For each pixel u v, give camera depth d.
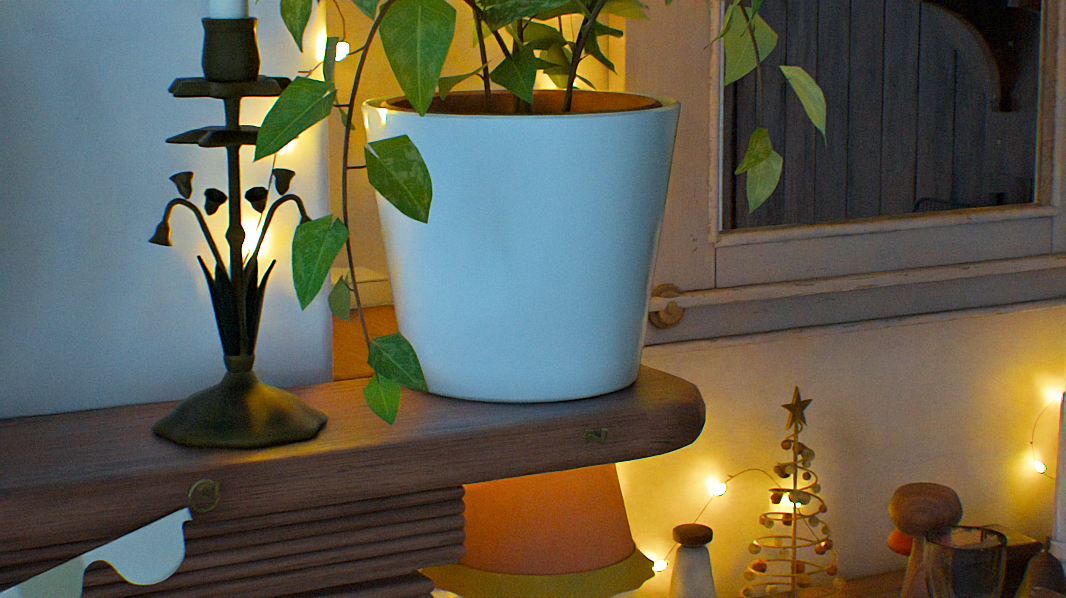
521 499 1.639
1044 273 2.445
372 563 1.235
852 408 2.380
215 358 1.252
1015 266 2.401
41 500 1.049
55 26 1.177
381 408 1.137
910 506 2.020
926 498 2.018
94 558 1.054
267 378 1.270
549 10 1.279
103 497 1.063
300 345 1.277
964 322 2.440
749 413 2.313
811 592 2.353
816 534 2.382
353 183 2.046
